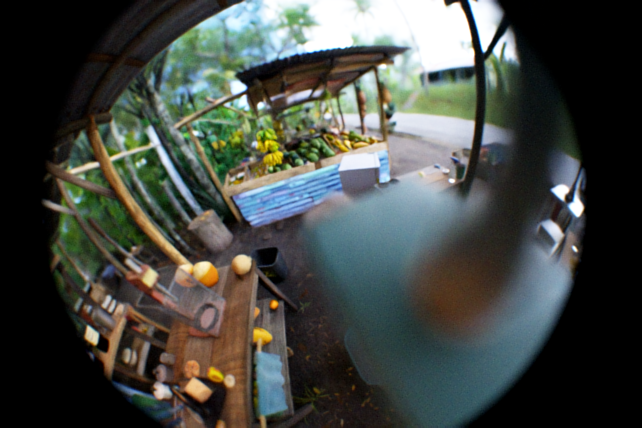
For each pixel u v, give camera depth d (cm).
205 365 34.9
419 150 358.0
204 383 25.1
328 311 118.0
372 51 139.8
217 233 221.1
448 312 5.6
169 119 188.6
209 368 31.6
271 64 129.6
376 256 11.8
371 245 12.9
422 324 6.5
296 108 1335.3
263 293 148.1
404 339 6.2
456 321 5.2
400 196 17.3
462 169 100.5
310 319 115.2
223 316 55.7
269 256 164.1
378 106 490.1
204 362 36.1
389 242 12.5
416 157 326.2
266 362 42.7
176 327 49.9
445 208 13.3
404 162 319.4
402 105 1264.2
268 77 162.6
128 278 29.5
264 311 101.0
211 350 41.2
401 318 7.3
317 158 228.2
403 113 1070.3
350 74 240.2
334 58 151.4
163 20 18.3
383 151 234.3
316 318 114.9
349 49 131.0
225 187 232.7
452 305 5.3
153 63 124.6
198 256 222.9
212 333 44.6
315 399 57.1
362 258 12.0
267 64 124.8
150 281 33.5
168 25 25.9
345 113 2500.0
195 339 45.1
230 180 246.9
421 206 14.8
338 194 27.5
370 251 12.4
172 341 42.5
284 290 146.6
